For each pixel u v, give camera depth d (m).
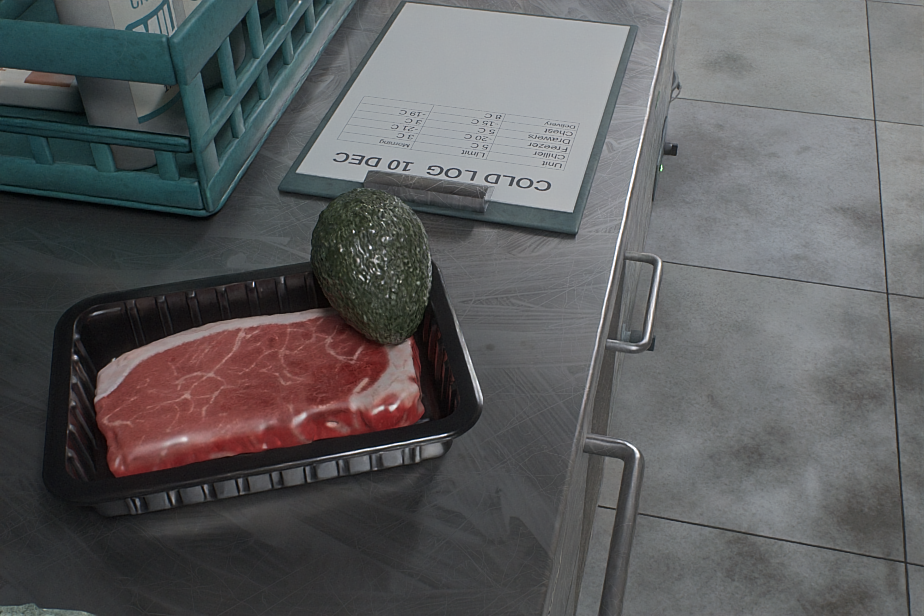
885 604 1.486
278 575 0.547
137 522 0.573
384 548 0.558
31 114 0.849
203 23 0.690
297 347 0.633
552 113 0.856
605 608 0.640
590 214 0.766
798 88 2.502
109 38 0.669
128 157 0.775
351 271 0.598
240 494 0.578
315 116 0.869
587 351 0.663
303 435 0.598
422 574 0.545
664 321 1.921
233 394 0.606
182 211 0.754
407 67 0.914
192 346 0.636
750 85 2.516
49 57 0.689
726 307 1.945
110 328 0.650
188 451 0.590
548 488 0.584
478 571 0.546
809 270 2.017
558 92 0.879
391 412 0.599
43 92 0.838
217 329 0.646
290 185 0.791
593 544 1.570
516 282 0.712
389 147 0.824
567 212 0.761
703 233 2.106
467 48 0.937
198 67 0.692
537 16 0.981
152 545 0.562
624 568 0.661
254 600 0.536
